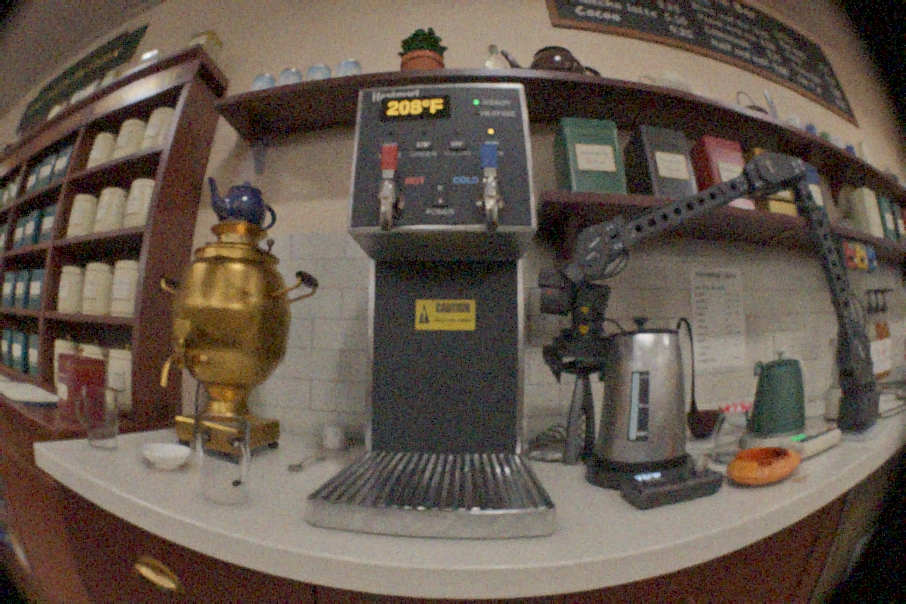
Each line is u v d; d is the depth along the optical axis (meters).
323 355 0.998
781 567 0.291
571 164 0.841
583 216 0.875
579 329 0.657
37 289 0.956
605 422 0.563
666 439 0.490
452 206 0.575
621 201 0.790
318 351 1.001
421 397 0.695
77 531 0.384
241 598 0.356
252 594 0.357
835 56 1.027
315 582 0.320
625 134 1.036
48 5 0.920
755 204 0.845
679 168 0.815
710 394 0.887
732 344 0.900
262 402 0.992
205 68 1.045
